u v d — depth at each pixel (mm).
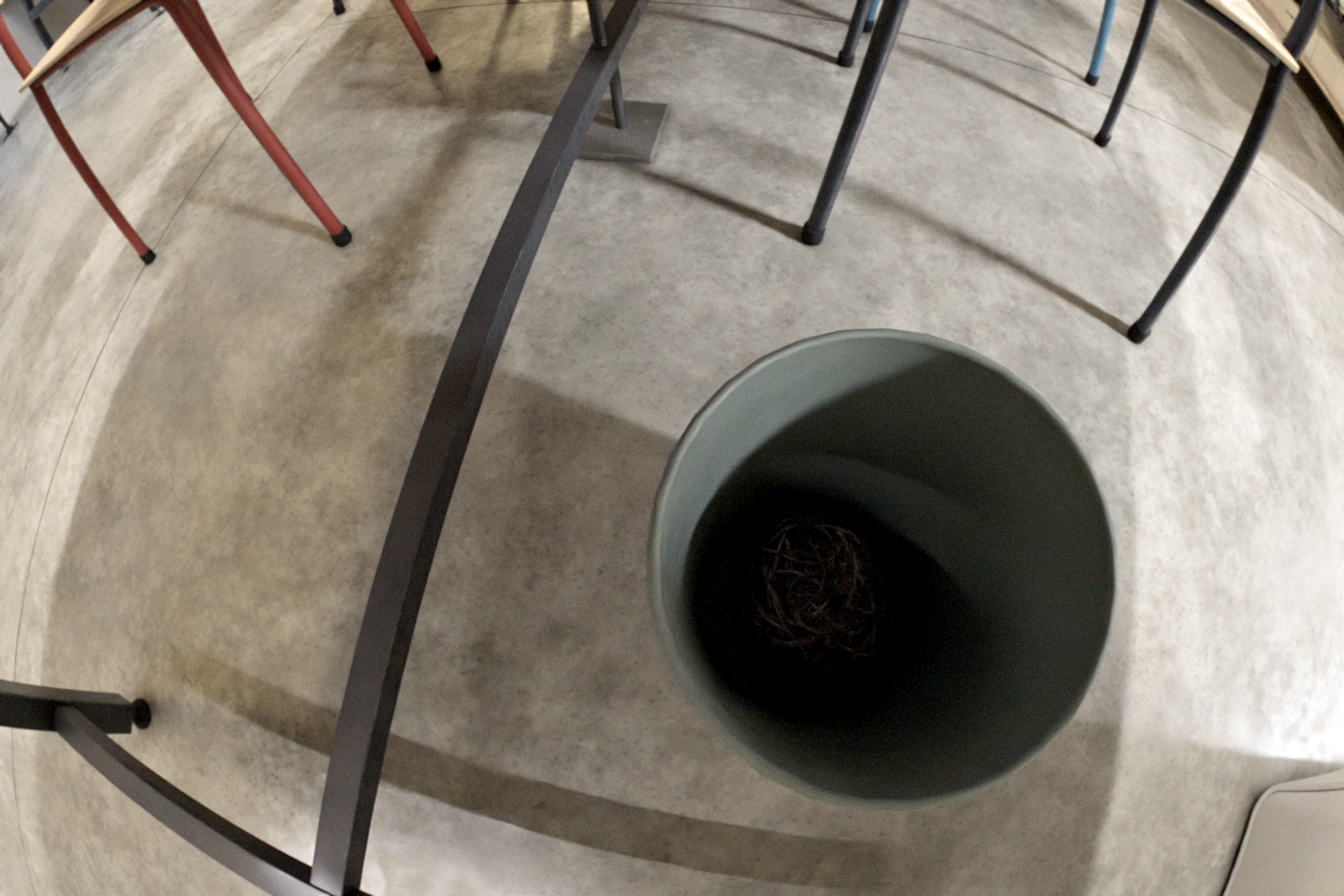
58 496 623
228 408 642
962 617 414
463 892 457
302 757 504
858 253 656
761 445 407
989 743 266
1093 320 614
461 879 462
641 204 696
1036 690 275
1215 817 407
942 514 435
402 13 710
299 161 786
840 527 481
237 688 529
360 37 908
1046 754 466
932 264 648
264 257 721
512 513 578
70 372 697
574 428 603
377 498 591
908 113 738
